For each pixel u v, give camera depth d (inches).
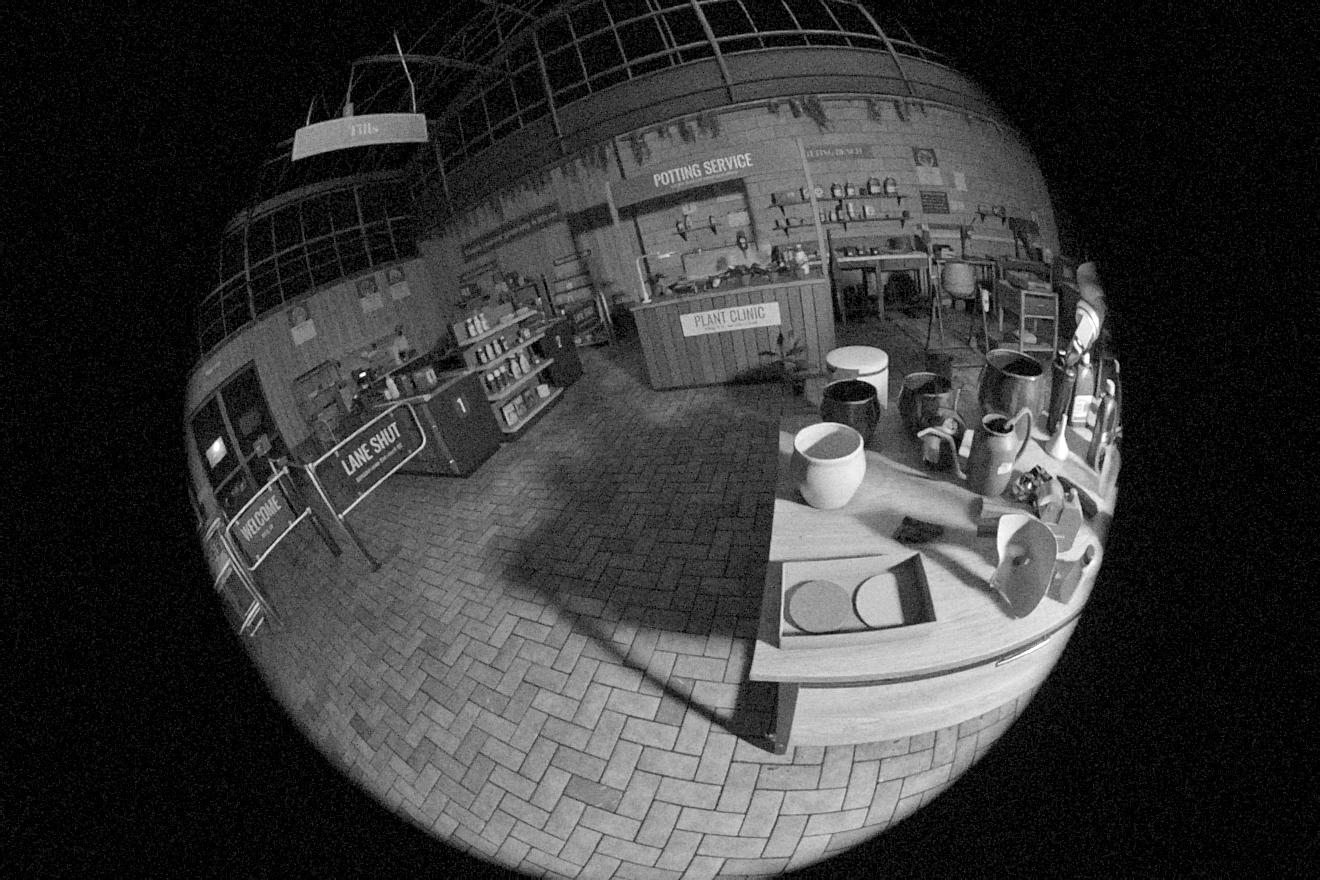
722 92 158.83
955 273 96.11
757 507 79.24
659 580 67.69
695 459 102.35
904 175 146.87
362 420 132.13
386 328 242.86
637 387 163.98
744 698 42.75
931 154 131.64
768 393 127.42
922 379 33.28
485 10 101.29
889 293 166.09
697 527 78.45
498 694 49.34
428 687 50.28
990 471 21.62
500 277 260.93
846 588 21.14
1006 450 20.19
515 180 218.89
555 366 175.38
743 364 134.05
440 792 28.90
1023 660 21.09
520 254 247.64
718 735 38.38
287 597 74.52
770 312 121.41
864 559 21.29
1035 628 10.82
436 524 102.16
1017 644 11.24
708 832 24.25
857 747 29.79
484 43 141.65
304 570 88.72
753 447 100.29
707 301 126.77
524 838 23.33
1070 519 11.34
